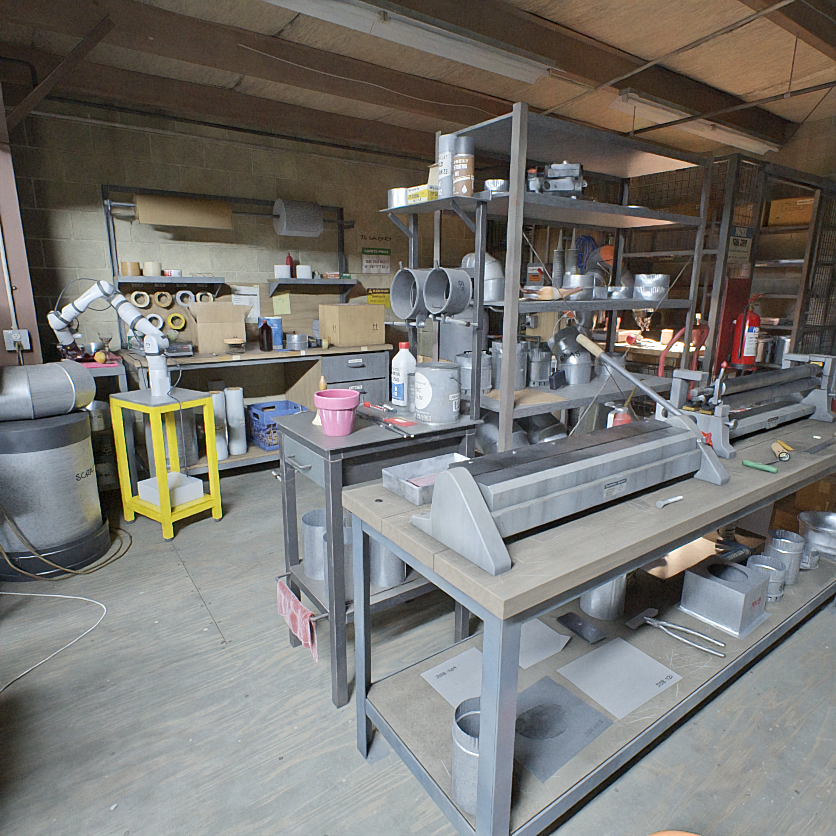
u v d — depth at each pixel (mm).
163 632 2150
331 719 1729
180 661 1987
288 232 4060
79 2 2725
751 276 3885
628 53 3622
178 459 3306
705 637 1728
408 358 2051
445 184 1733
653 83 3931
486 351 4971
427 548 1132
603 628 1865
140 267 3799
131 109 3555
